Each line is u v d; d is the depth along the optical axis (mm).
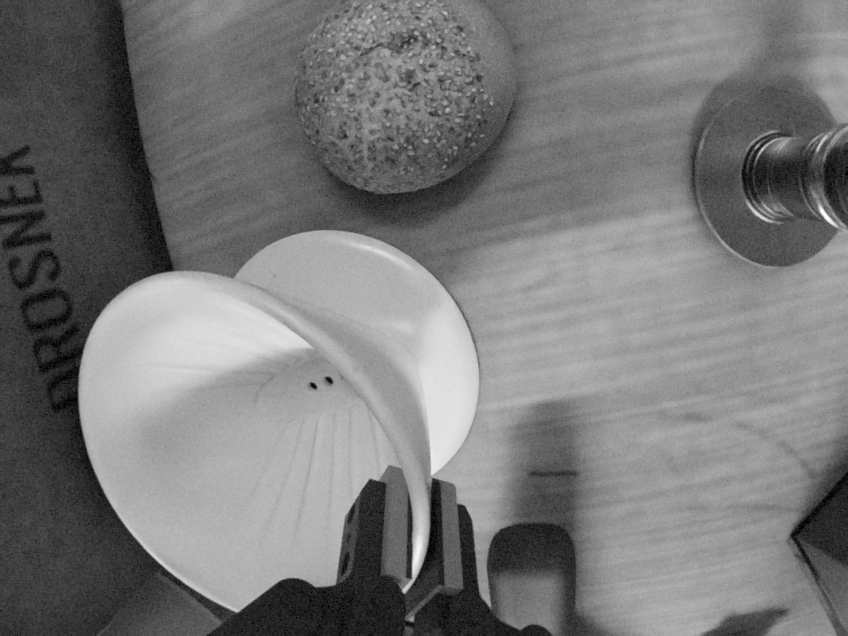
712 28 133
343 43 128
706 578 188
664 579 192
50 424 129
